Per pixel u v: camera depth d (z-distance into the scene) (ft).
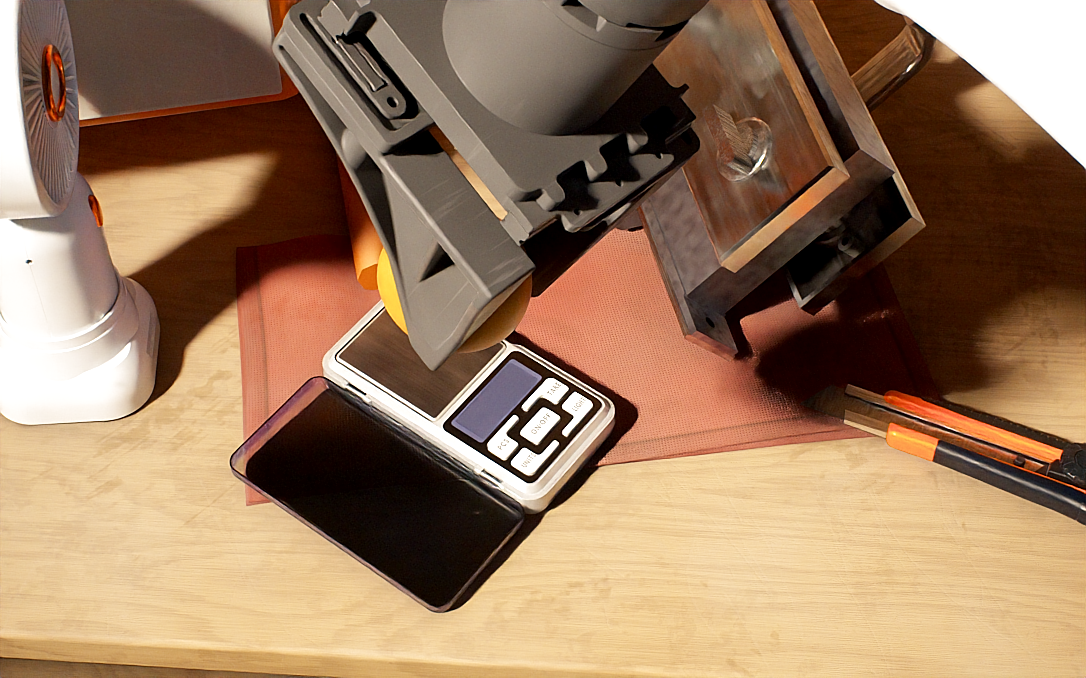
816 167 2.437
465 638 2.374
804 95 2.520
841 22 3.192
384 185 1.854
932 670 2.338
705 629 2.381
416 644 2.369
